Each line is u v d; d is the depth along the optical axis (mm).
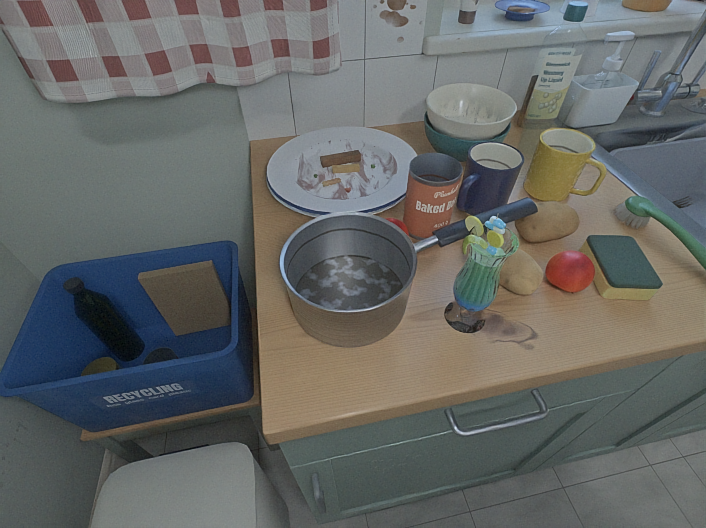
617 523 1087
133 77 485
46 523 859
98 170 785
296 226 611
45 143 725
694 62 877
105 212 859
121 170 795
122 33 447
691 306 494
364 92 771
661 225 601
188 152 796
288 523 1071
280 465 1202
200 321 1039
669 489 1143
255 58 502
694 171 880
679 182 893
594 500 1126
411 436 573
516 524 1089
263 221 620
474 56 763
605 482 1158
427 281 529
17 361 731
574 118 789
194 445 1247
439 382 428
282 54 518
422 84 783
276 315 494
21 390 681
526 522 1092
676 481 1157
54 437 927
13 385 712
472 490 1148
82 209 842
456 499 1133
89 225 876
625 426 885
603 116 793
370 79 754
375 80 757
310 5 468
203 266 900
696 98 895
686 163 859
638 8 806
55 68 460
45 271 946
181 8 456
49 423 918
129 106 708
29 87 653
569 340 463
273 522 848
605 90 744
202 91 714
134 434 956
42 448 883
